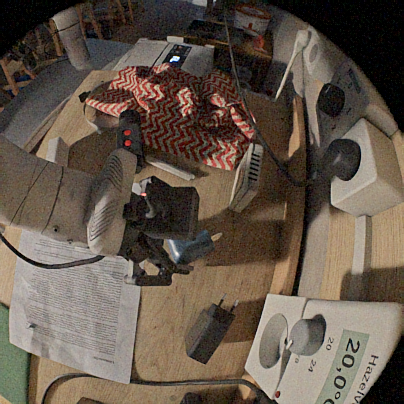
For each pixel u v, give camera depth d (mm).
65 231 180
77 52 607
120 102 376
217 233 356
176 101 363
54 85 652
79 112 413
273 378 103
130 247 229
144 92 348
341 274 176
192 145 373
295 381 81
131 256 246
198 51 632
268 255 348
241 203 322
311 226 298
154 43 657
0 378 286
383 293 108
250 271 343
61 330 322
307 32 192
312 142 332
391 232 113
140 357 316
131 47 692
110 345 318
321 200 280
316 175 175
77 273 342
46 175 158
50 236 184
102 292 336
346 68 122
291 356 97
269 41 762
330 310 79
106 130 394
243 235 355
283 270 306
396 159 105
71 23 456
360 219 150
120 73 410
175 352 318
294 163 349
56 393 295
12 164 135
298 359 88
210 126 365
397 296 91
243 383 193
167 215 172
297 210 311
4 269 343
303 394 70
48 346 314
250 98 419
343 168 132
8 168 133
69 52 595
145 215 160
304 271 287
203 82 385
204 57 623
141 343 321
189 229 175
